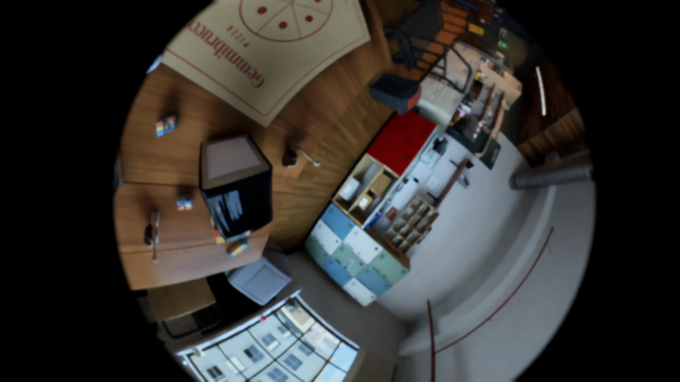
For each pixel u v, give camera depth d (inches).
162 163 2.33
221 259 11.21
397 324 83.51
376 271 81.53
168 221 3.74
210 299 10.93
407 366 40.49
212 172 3.91
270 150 10.31
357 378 29.03
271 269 25.29
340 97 11.90
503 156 64.53
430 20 16.89
